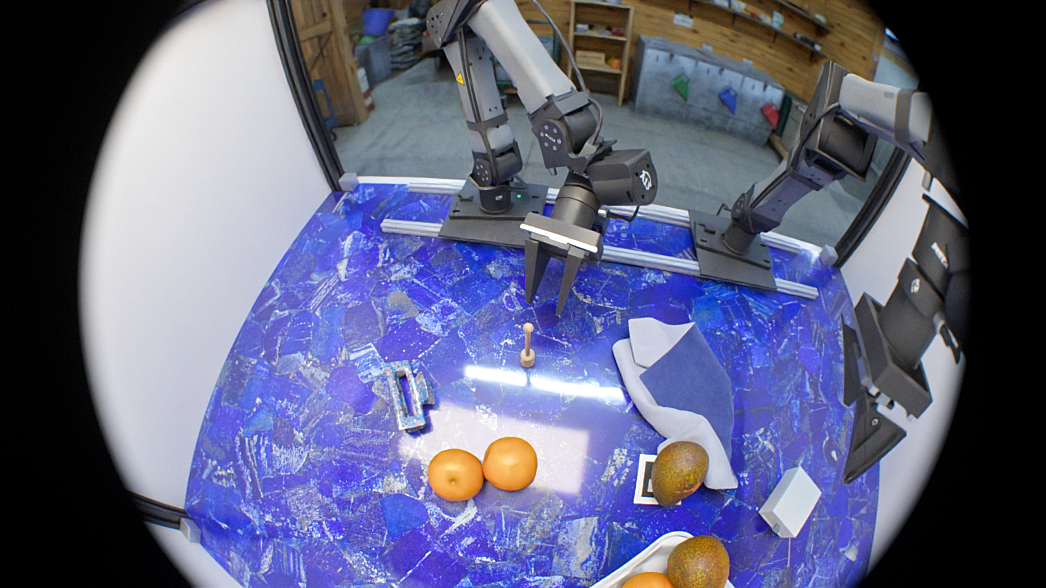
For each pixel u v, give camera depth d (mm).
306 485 354
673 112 2763
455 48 381
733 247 558
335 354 488
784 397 421
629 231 643
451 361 486
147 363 256
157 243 277
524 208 631
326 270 597
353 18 3206
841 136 205
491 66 424
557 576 300
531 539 334
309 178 663
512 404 446
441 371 476
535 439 416
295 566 267
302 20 1868
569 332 513
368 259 610
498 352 494
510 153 526
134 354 225
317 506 338
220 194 410
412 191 730
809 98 2291
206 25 201
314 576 264
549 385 462
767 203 410
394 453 399
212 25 215
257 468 354
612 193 369
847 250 532
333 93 2636
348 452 394
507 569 308
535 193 658
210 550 221
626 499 360
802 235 1936
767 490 334
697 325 513
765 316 517
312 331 513
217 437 370
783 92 2123
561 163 389
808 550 244
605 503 359
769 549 272
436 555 316
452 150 2486
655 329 477
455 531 339
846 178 2663
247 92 391
